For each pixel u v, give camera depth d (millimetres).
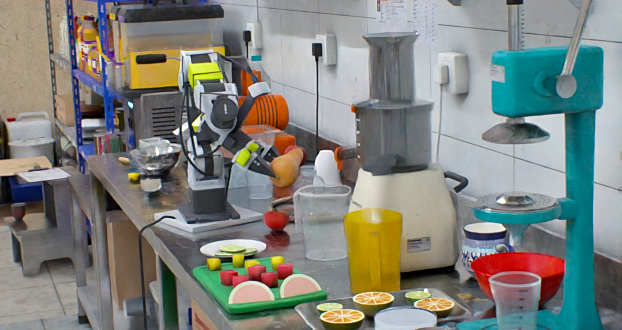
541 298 1903
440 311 1848
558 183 2107
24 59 7472
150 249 4196
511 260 2034
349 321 1806
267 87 2503
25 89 7504
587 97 1681
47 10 6797
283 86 3767
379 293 1950
